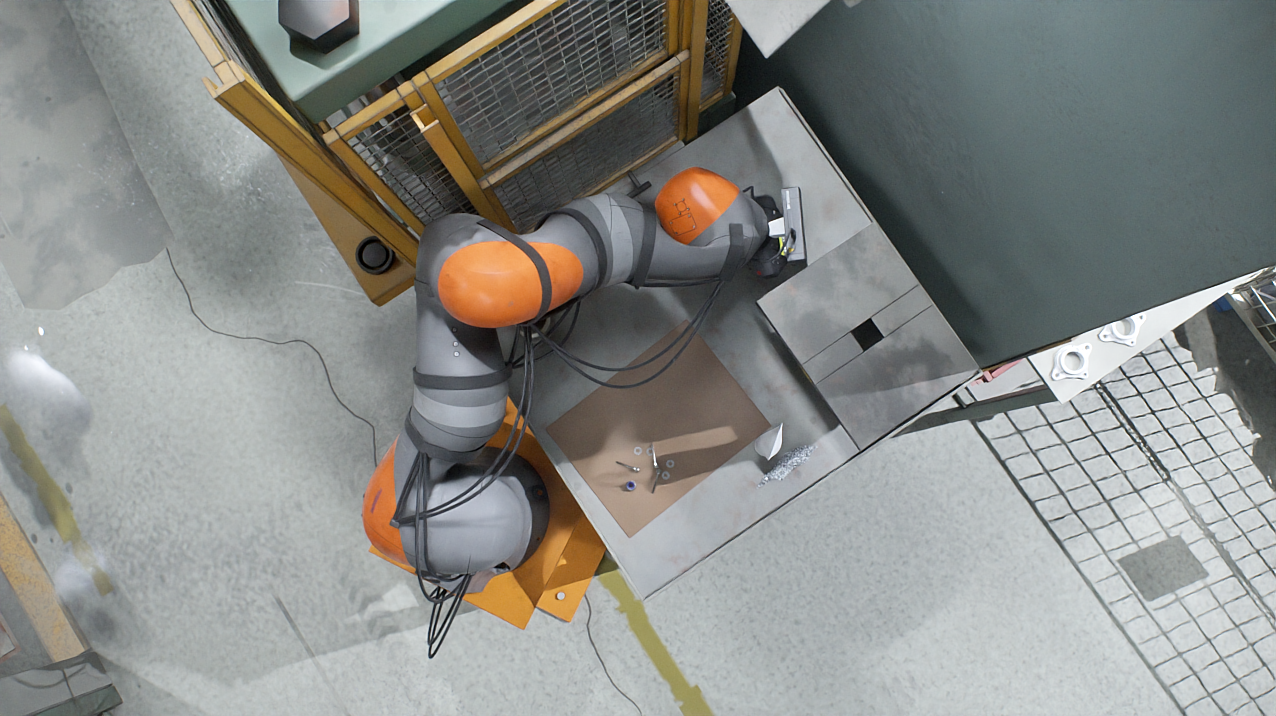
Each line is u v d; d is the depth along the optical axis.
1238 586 2.709
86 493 2.763
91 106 2.886
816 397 1.915
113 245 2.840
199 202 2.852
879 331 1.794
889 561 2.724
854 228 1.952
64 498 2.761
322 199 2.033
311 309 2.815
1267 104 0.917
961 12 1.290
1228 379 2.772
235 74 1.016
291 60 1.142
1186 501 2.736
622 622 2.712
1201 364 2.777
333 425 2.778
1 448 2.776
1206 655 2.690
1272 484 2.739
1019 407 2.206
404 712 2.691
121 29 2.912
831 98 1.868
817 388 1.781
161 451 2.774
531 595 2.028
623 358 1.927
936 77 1.453
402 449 1.590
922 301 1.797
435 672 2.702
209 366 2.800
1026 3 1.154
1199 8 0.922
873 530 2.734
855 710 2.681
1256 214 1.018
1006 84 1.295
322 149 1.264
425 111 1.270
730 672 2.695
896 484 2.747
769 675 2.693
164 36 2.908
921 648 2.698
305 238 2.838
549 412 1.917
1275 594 2.706
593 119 1.588
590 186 1.938
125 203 2.853
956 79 1.404
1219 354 2.780
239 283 2.825
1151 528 2.728
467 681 2.698
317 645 2.712
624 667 2.699
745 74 2.245
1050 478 2.746
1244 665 2.686
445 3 1.150
